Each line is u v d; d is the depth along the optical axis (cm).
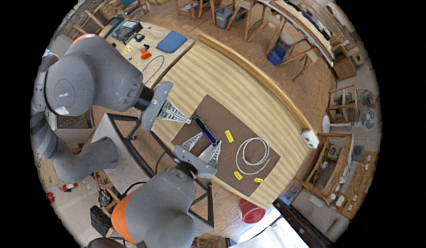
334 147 83.0
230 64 47.2
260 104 46.4
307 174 117.3
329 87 122.0
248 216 100.7
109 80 11.1
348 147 44.4
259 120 46.1
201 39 44.9
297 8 42.7
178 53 51.9
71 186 49.2
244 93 46.6
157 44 52.4
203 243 111.5
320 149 118.3
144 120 21.2
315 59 62.9
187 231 10.2
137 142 122.5
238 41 126.0
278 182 44.8
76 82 5.4
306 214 69.4
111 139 51.9
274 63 121.8
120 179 50.9
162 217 10.3
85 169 25.1
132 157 51.9
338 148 73.3
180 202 15.2
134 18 123.6
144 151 122.0
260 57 124.8
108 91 11.8
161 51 52.1
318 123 120.2
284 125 45.9
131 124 123.5
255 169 45.2
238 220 116.6
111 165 46.5
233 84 46.8
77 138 91.1
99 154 38.4
